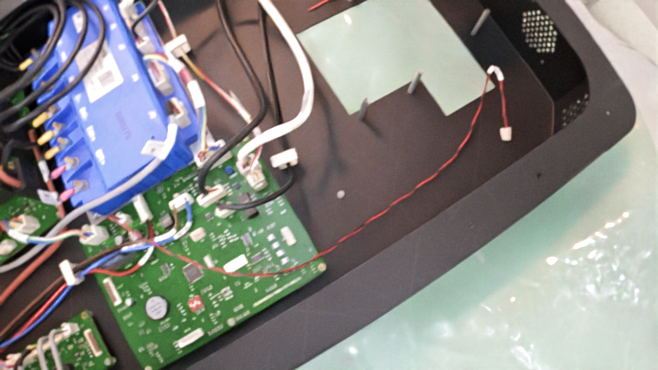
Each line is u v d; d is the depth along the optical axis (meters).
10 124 0.324
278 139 0.372
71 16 0.345
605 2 1.460
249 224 0.359
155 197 0.359
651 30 1.455
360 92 0.404
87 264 0.335
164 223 0.348
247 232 0.358
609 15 1.447
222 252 0.353
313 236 0.372
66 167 0.339
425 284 0.272
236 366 0.255
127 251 0.327
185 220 0.357
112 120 0.326
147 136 0.325
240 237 0.357
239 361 0.256
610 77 0.313
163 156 0.318
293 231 0.360
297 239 0.359
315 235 0.372
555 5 0.324
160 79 0.347
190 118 0.366
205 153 0.335
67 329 0.316
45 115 0.342
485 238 0.280
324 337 0.262
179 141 0.333
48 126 0.344
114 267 0.333
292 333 0.261
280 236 0.359
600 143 0.300
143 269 0.346
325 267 0.356
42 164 0.349
